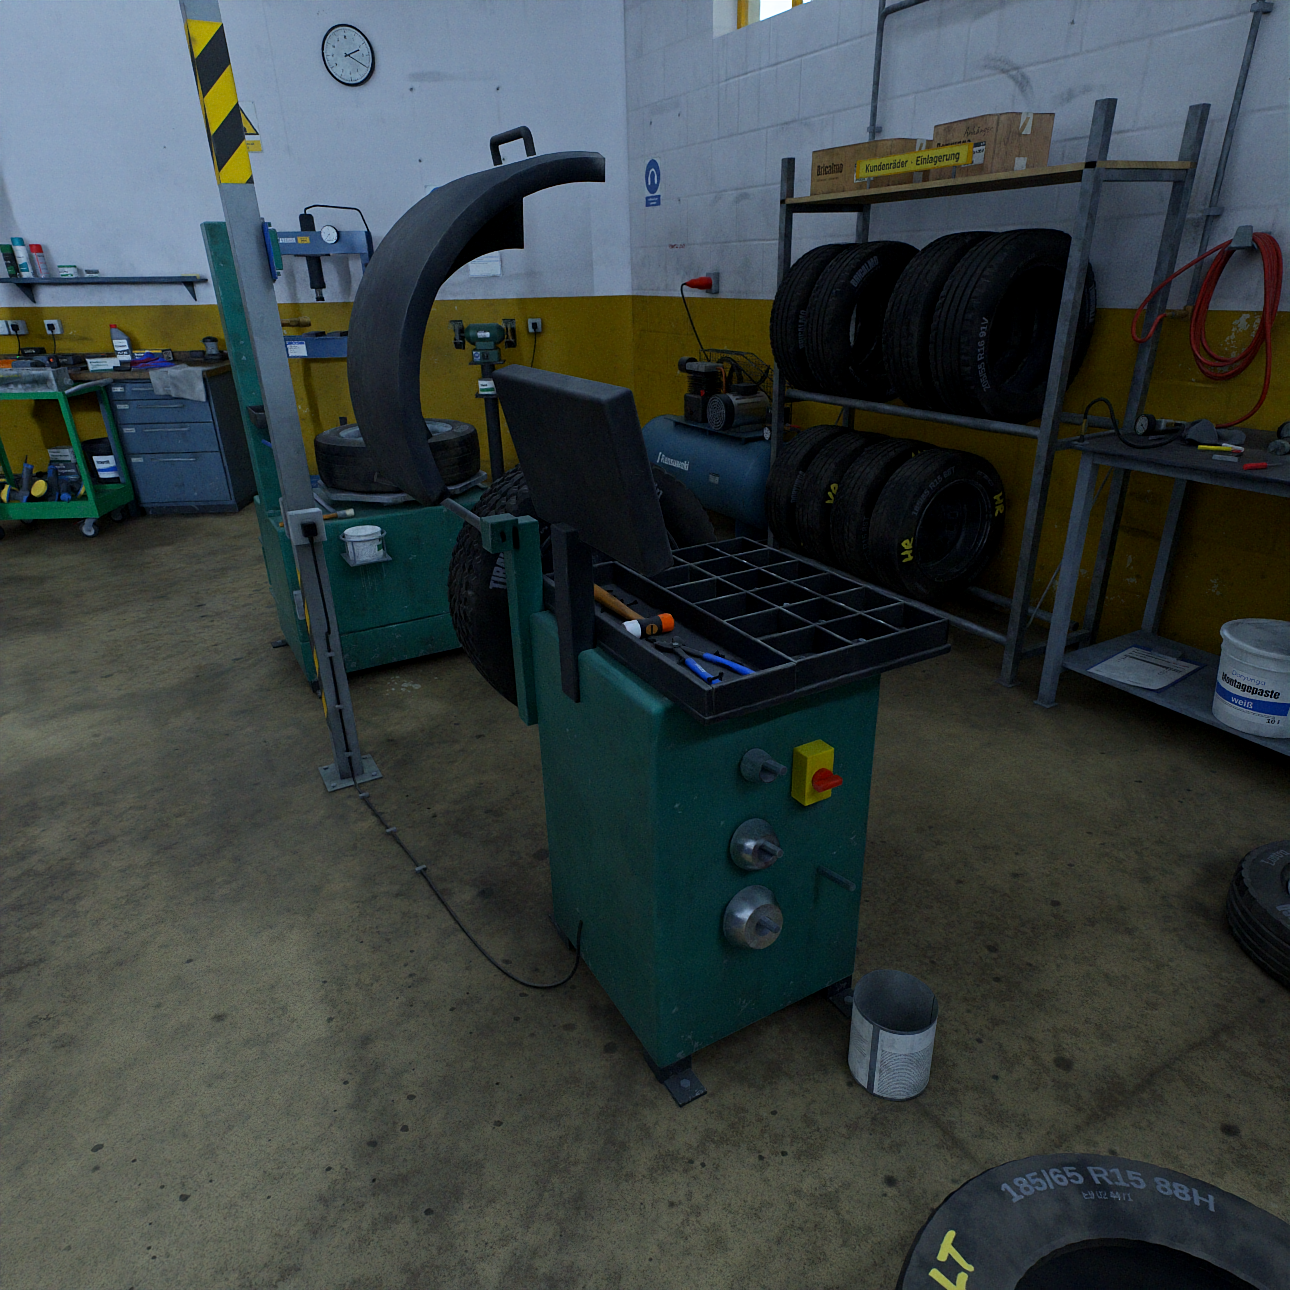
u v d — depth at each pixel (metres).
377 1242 1.425
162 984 1.948
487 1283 1.363
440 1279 1.371
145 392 5.387
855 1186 1.486
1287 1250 1.028
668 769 1.400
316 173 5.558
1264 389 2.695
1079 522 2.754
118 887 2.259
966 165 2.998
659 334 5.733
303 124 5.452
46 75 5.301
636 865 1.527
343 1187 1.509
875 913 2.091
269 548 3.365
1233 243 2.656
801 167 4.291
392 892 2.207
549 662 1.683
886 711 3.015
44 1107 1.676
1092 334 3.205
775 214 4.523
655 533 1.270
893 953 1.971
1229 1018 1.794
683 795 1.436
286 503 2.341
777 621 1.558
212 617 4.002
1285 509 2.791
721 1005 1.673
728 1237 1.415
